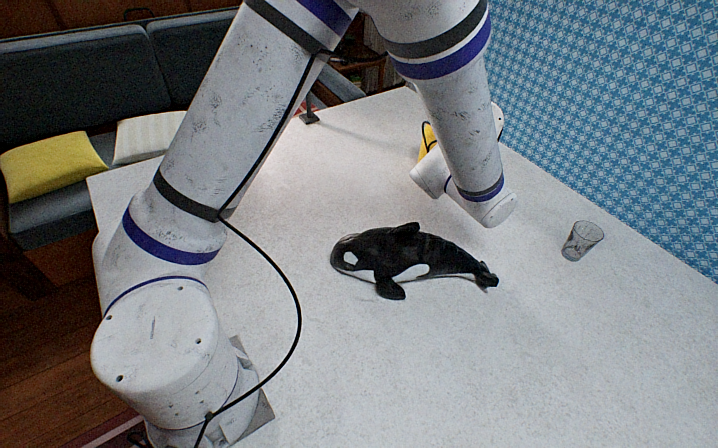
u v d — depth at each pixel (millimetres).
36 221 1532
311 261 942
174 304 516
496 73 1260
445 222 1058
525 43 1134
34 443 1349
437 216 1073
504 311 864
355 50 2568
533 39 1108
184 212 538
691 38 812
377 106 1496
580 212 1110
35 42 1671
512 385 747
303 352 776
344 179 1171
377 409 705
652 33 866
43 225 1535
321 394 720
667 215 982
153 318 500
